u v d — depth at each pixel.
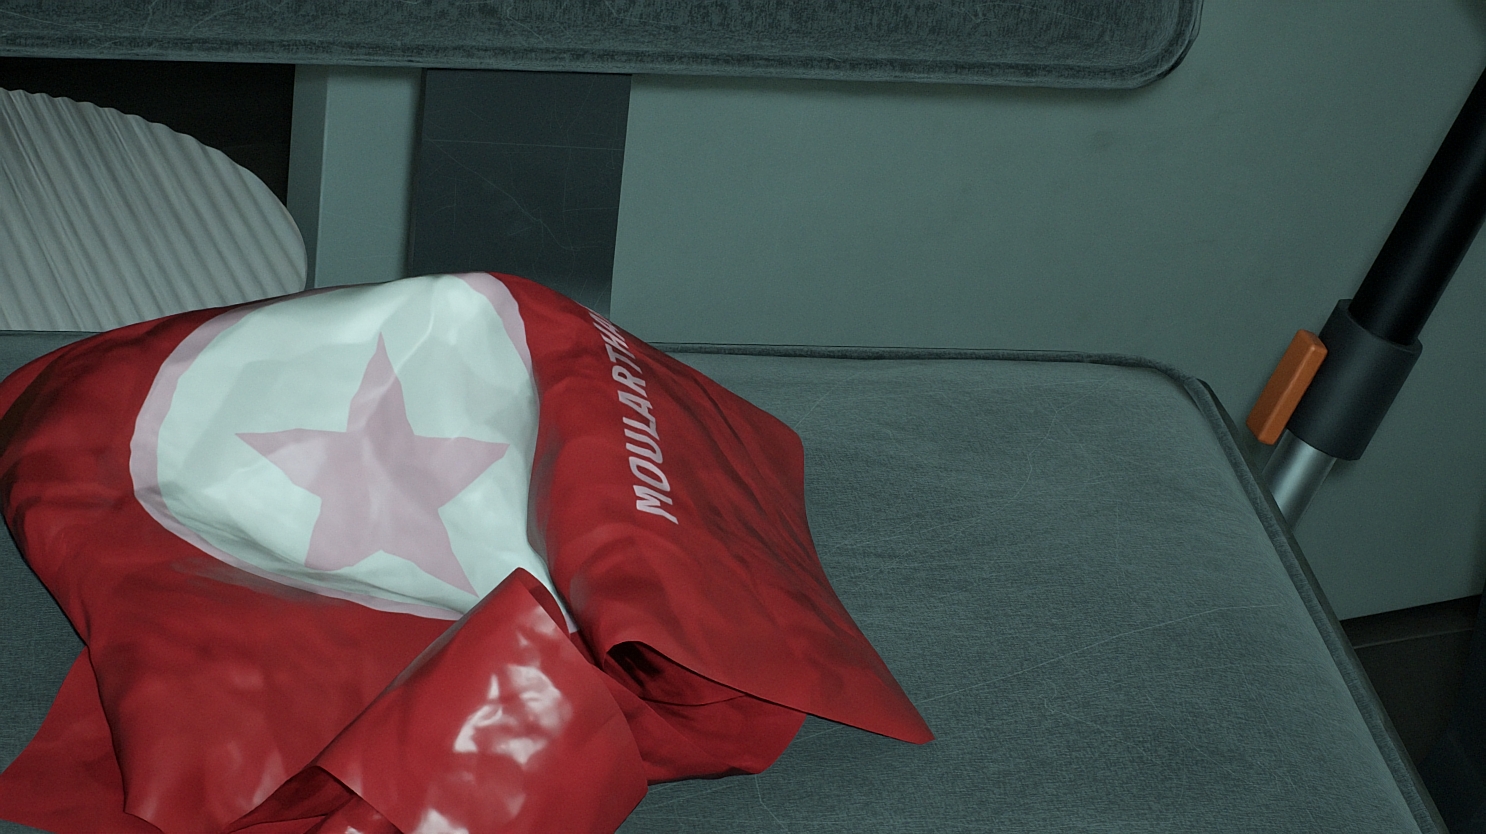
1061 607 1.198
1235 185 1.948
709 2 1.296
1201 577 1.225
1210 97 1.915
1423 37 1.957
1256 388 2.018
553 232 1.400
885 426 1.297
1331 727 1.168
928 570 1.214
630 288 1.818
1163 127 1.911
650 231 1.808
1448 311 2.052
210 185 1.693
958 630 1.184
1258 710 1.161
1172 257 1.952
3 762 1.083
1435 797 1.247
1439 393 2.077
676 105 1.782
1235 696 1.164
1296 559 1.276
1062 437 1.311
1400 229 1.354
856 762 1.120
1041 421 1.320
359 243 1.743
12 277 1.603
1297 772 1.136
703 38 1.305
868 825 1.093
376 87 1.710
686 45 1.307
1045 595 1.204
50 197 1.666
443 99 1.370
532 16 1.290
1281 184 1.961
